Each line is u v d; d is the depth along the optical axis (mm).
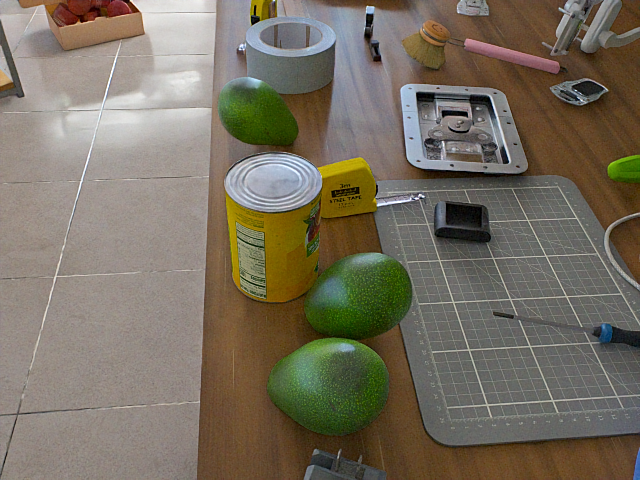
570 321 523
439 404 461
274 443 438
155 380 1480
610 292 549
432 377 478
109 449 1350
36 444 1352
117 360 1517
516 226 608
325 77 790
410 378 481
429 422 450
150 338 1569
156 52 2664
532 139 726
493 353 496
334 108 760
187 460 1338
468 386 473
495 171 649
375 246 586
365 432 446
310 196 477
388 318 444
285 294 525
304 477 385
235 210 477
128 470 1317
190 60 2623
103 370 1495
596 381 480
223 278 550
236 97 631
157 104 2364
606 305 537
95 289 1681
